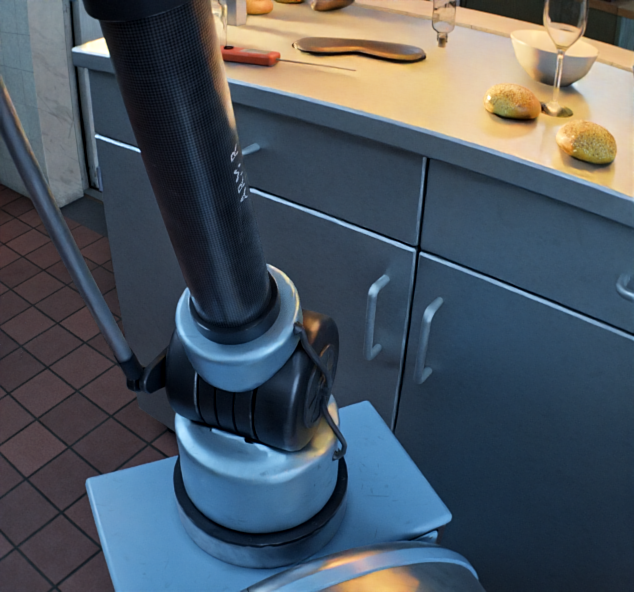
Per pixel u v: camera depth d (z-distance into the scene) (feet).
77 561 4.330
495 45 3.698
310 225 3.176
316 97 2.743
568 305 2.510
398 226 2.863
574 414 2.711
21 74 7.726
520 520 3.192
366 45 3.349
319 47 3.300
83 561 4.336
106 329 1.743
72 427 5.446
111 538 2.333
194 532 2.279
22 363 6.091
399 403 3.364
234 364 1.794
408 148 2.556
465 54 3.460
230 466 2.054
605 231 2.276
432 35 3.799
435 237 2.770
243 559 2.223
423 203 2.761
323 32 3.747
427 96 2.804
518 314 2.680
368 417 2.919
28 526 4.538
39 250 7.797
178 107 1.236
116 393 5.826
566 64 2.903
